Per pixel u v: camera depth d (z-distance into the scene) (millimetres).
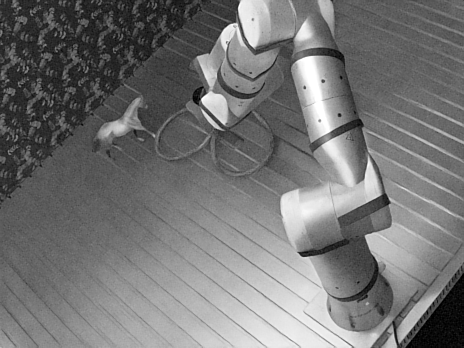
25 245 2231
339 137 1405
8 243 2263
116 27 2411
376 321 1669
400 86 2090
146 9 2463
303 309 1779
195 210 2081
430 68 2090
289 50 2336
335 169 1416
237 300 1873
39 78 2291
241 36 1486
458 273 1722
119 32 2428
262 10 1426
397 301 1691
